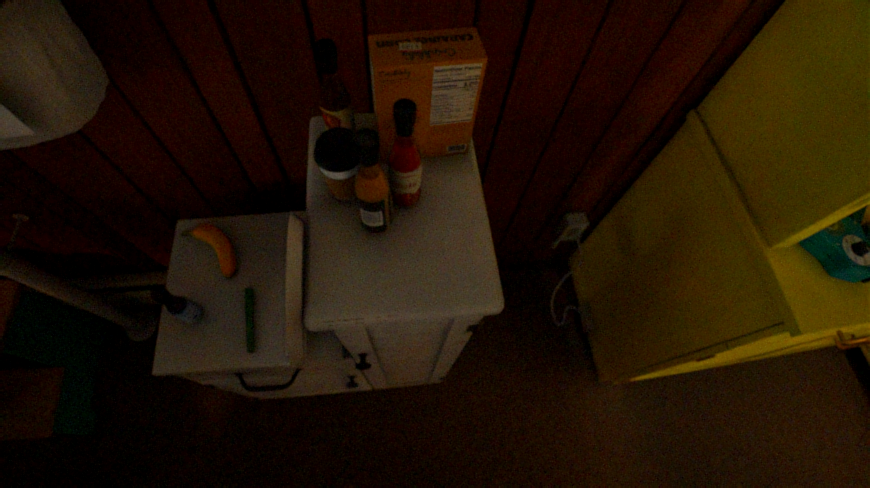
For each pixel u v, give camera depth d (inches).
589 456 53.66
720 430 55.93
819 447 55.34
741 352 42.51
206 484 49.21
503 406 56.14
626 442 54.69
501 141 37.98
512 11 25.78
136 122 30.10
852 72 22.37
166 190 38.32
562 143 39.30
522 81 31.46
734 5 26.70
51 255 46.74
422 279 21.94
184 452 50.67
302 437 52.68
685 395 58.03
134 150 32.78
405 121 17.68
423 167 25.24
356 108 32.09
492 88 31.82
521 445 53.92
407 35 19.68
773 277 28.48
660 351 43.61
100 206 39.04
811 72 24.86
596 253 57.08
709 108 34.14
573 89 32.92
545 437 54.54
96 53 24.34
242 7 23.31
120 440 50.62
